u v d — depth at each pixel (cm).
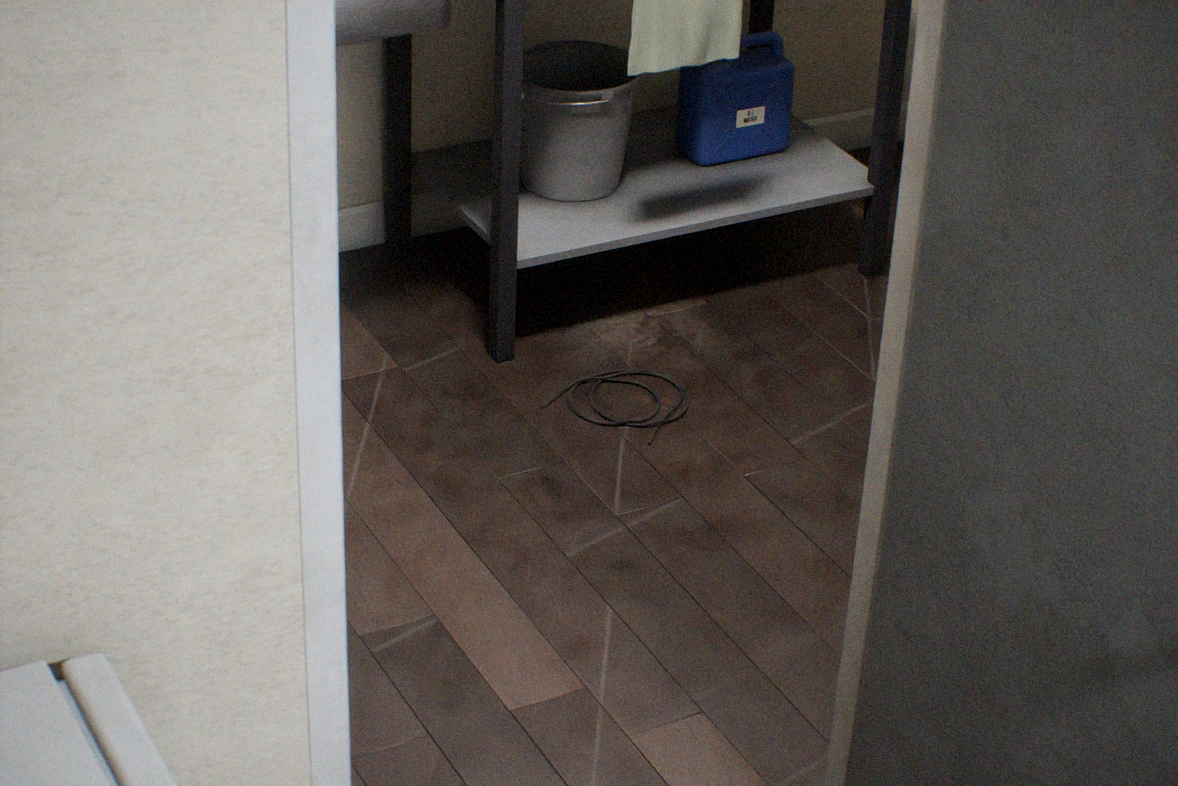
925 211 264.0
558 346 459.3
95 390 221.1
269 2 209.9
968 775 282.7
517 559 394.4
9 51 199.5
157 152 211.9
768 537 403.0
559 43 473.9
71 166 208.2
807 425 436.4
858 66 537.7
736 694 363.9
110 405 222.8
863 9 530.1
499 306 445.7
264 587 243.1
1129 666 248.9
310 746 257.5
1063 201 241.2
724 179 479.2
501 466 420.0
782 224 510.9
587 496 412.3
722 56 432.5
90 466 225.1
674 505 410.8
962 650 277.8
